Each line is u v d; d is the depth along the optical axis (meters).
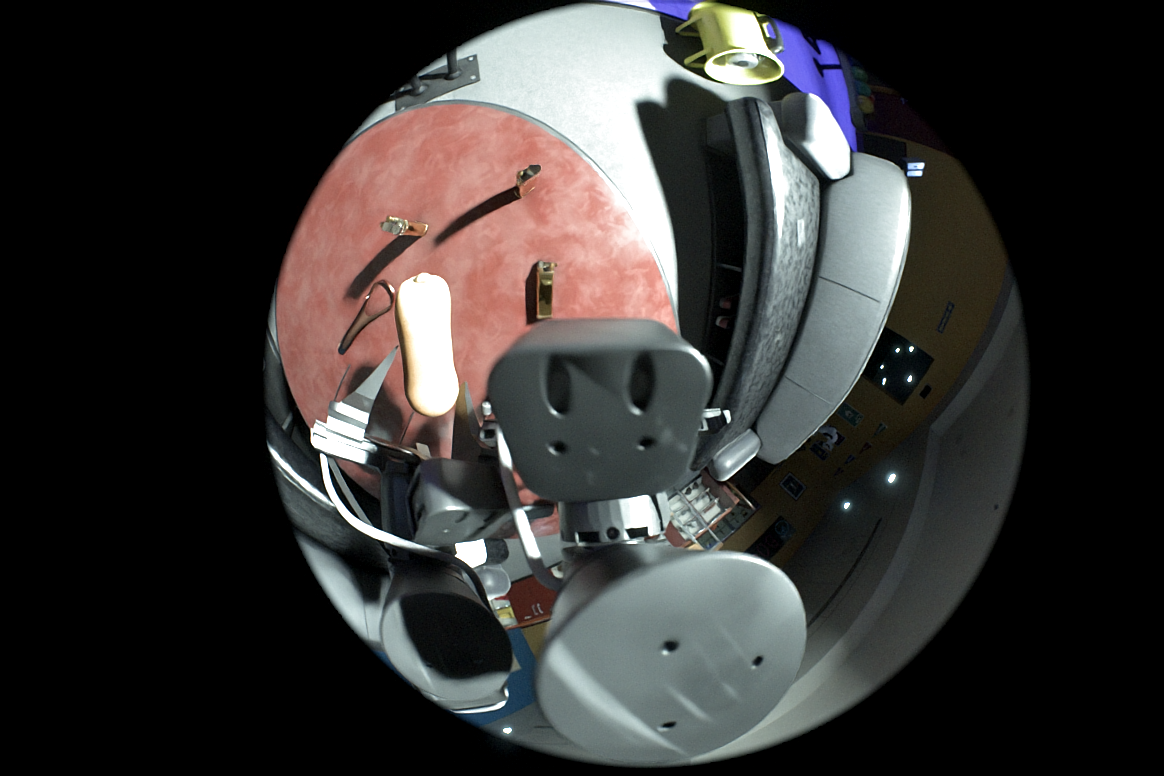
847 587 1.304
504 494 0.082
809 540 4.078
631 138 0.498
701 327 1.294
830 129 0.221
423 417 0.233
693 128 0.542
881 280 0.573
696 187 0.751
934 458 1.400
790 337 1.119
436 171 0.094
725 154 0.649
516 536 0.540
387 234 0.095
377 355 0.149
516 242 0.210
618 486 0.055
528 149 0.142
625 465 0.051
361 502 0.265
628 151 0.532
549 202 0.202
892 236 0.415
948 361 1.367
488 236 0.185
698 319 1.241
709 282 1.127
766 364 1.085
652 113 0.443
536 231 0.216
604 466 0.050
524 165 0.154
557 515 0.593
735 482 5.882
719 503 2.901
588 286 0.301
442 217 0.135
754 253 0.695
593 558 0.057
